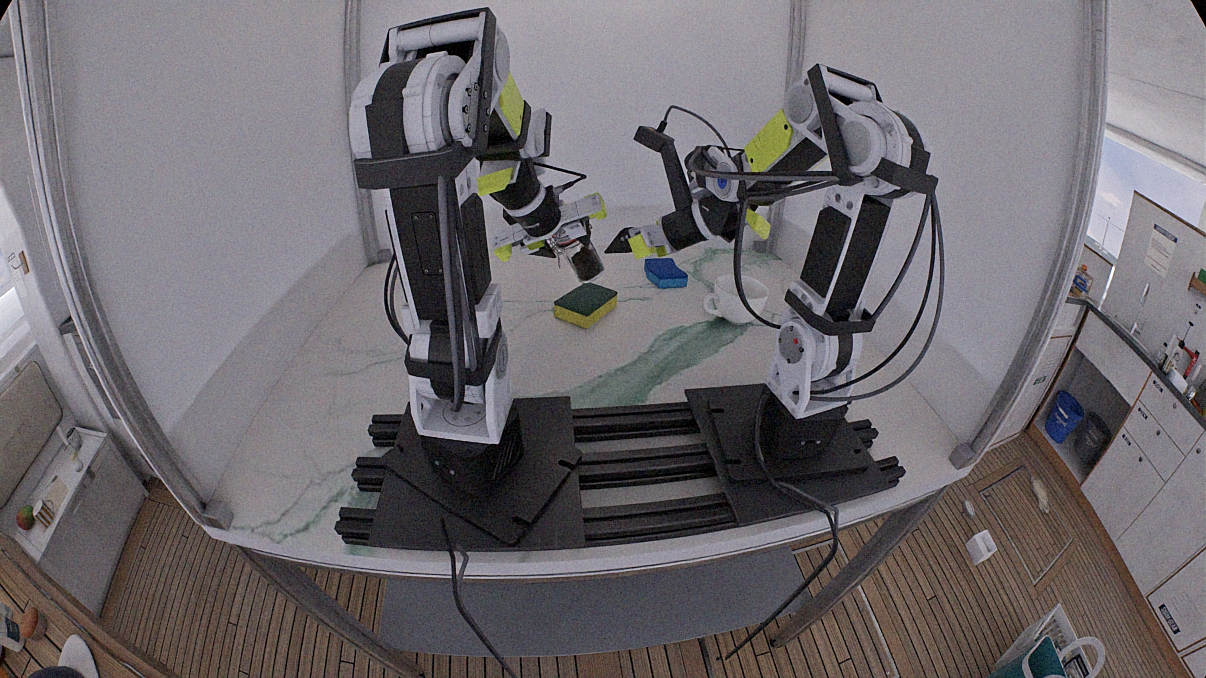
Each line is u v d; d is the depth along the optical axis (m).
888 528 0.569
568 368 0.612
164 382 0.282
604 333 0.694
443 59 0.185
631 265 0.938
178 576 0.776
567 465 0.412
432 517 0.350
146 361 0.252
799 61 0.765
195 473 0.320
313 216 0.652
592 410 0.494
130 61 0.118
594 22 0.717
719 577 0.913
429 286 0.289
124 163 0.172
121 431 0.858
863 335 0.727
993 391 0.409
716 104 0.853
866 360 0.654
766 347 0.676
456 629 0.770
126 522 0.781
